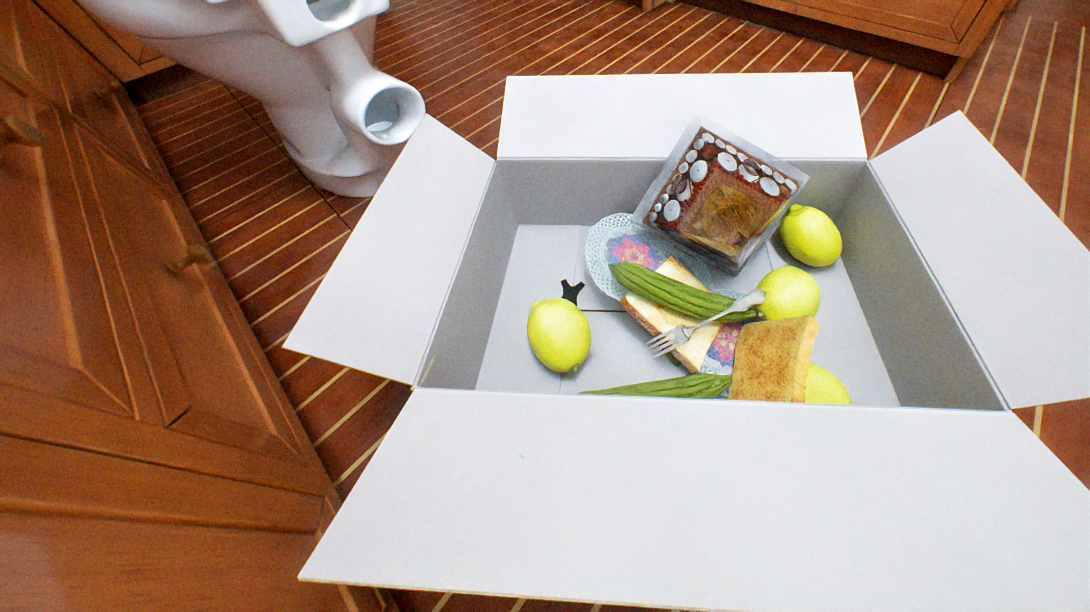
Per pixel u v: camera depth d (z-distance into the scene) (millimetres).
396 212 419
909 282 446
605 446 301
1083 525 248
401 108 662
